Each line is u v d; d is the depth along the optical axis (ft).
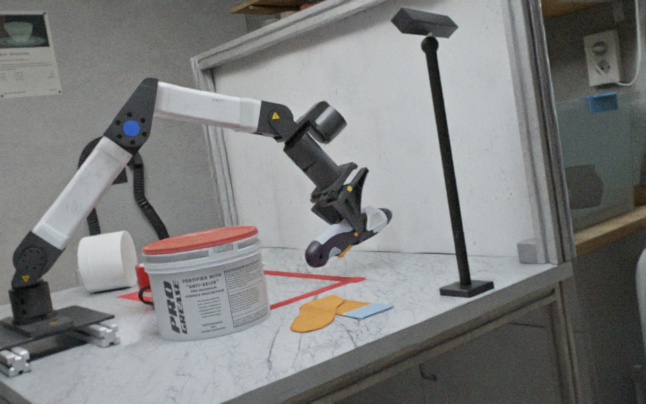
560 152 3.802
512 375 5.294
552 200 3.727
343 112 5.124
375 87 4.814
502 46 3.954
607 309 4.971
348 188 4.140
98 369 3.136
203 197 9.188
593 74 5.897
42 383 3.055
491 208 4.196
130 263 5.320
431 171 4.571
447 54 4.270
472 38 4.092
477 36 4.064
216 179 6.478
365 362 2.867
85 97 8.249
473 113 4.181
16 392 3.002
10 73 7.722
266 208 6.205
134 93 3.756
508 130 4.021
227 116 3.971
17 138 7.739
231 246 3.389
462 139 4.289
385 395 6.478
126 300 4.748
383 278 4.114
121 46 8.566
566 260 3.787
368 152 5.014
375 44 4.740
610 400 4.937
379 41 4.708
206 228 9.194
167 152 8.890
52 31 8.041
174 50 9.023
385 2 4.612
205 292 3.351
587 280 4.821
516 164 4.021
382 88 4.759
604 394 4.890
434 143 4.505
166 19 8.972
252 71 6.001
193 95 3.915
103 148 3.759
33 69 7.882
